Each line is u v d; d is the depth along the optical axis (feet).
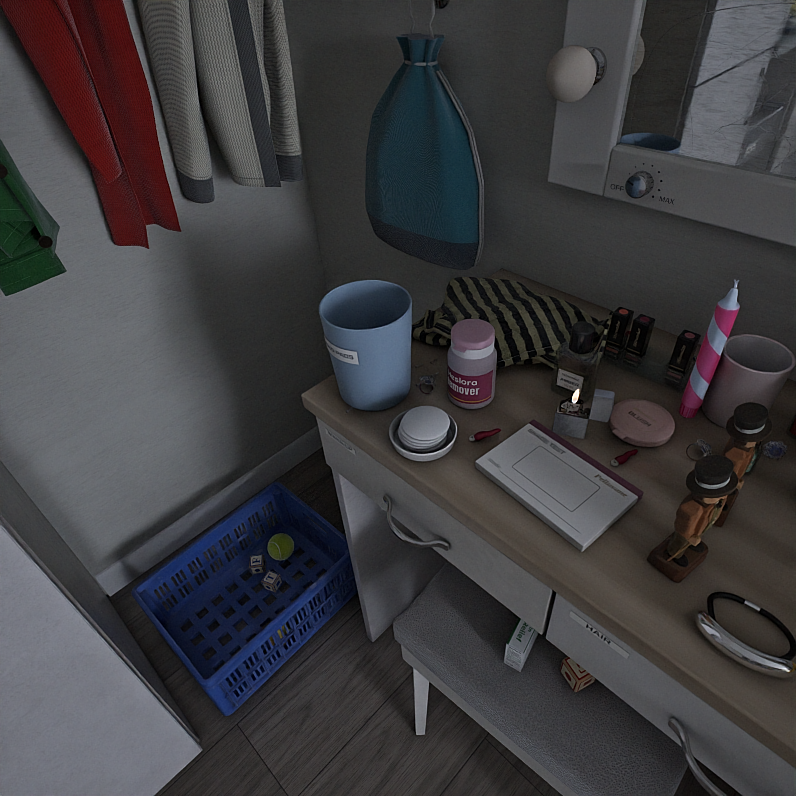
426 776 3.533
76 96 2.625
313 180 4.202
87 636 2.404
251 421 4.928
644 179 2.260
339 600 4.343
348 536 3.317
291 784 3.544
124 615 4.473
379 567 3.719
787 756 1.435
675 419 2.279
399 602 4.212
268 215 4.135
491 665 2.549
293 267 4.511
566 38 2.268
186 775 3.615
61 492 3.927
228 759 3.669
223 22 2.890
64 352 3.520
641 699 1.811
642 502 1.985
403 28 2.946
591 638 1.840
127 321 3.723
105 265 3.465
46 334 3.397
